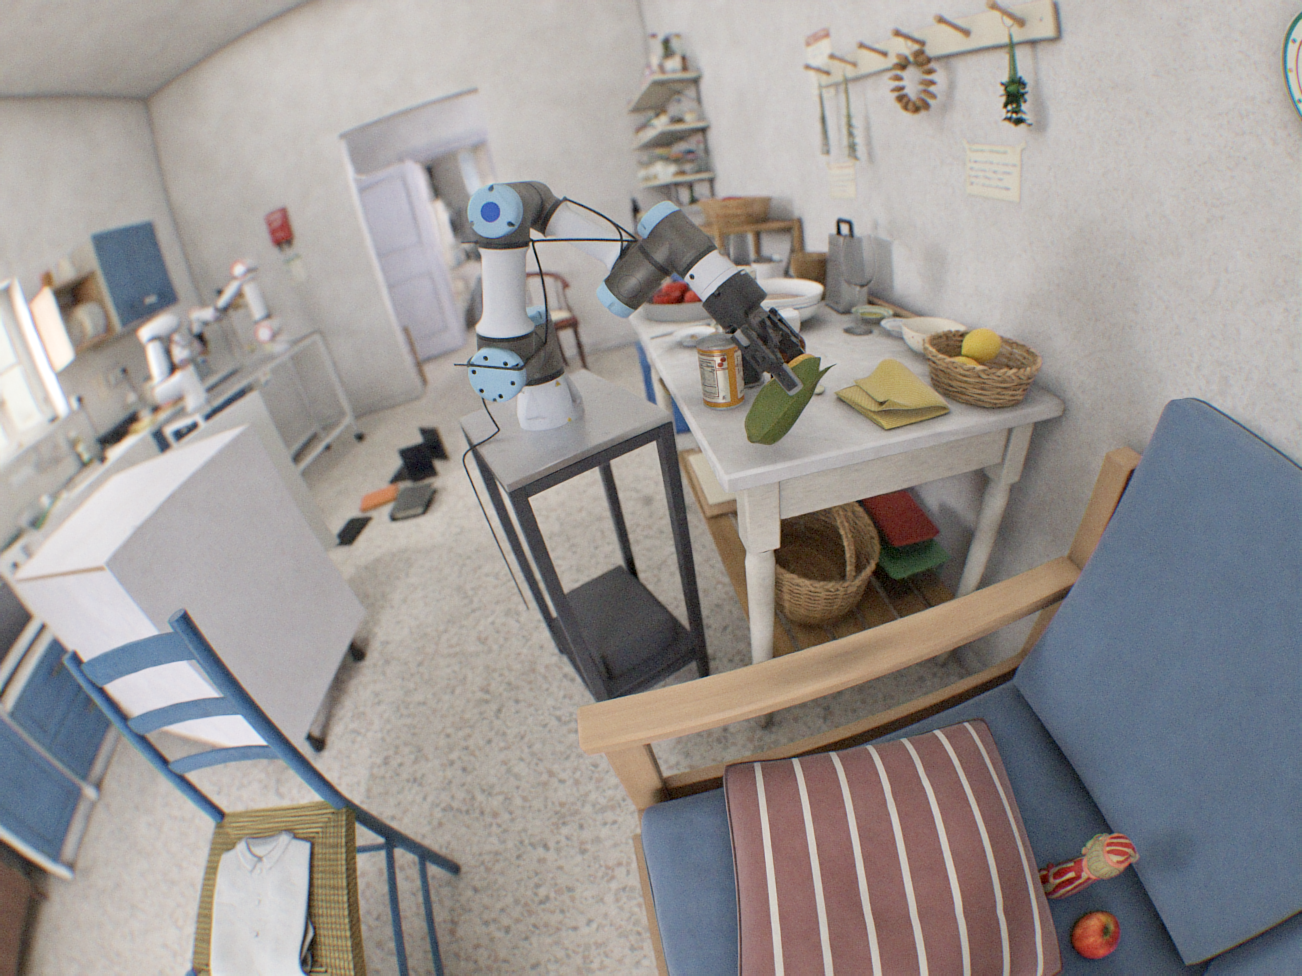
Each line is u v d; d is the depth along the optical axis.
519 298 0.671
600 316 3.605
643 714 0.623
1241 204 0.266
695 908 0.540
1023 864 0.410
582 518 2.012
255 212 2.506
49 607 0.764
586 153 2.894
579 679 1.380
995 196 0.699
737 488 0.673
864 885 0.446
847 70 0.913
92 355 1.654
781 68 1.215
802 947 0.401
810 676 0.629
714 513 1.474
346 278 3.001
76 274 1.399
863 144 1.022
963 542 1.128
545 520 2.040
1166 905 0.303
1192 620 0.372
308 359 3.253
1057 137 0.506
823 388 0.817
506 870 0.941
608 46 2.459
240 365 2.581
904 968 0.355
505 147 2.759
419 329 4.446
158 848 0.868
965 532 1.112
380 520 2.255
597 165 2.958
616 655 1.156
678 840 0.628
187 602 0.842
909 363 0.889
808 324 1.144
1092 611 0.530
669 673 1.214
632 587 1.299
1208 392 0.416
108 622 0.753
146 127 1.712
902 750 0.581
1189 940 0.244
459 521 2.134
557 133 2.774
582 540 1.897
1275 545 0.267
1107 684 0.494
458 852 0.979
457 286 5.109
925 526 1.073
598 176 3.005
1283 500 0.259
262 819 0.624
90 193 1.386
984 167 0.691
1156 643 0.423
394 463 2.758
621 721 0.618
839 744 0.808
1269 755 0.237
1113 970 0.300
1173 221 0.381
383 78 2.251
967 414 0.707
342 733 1.280
